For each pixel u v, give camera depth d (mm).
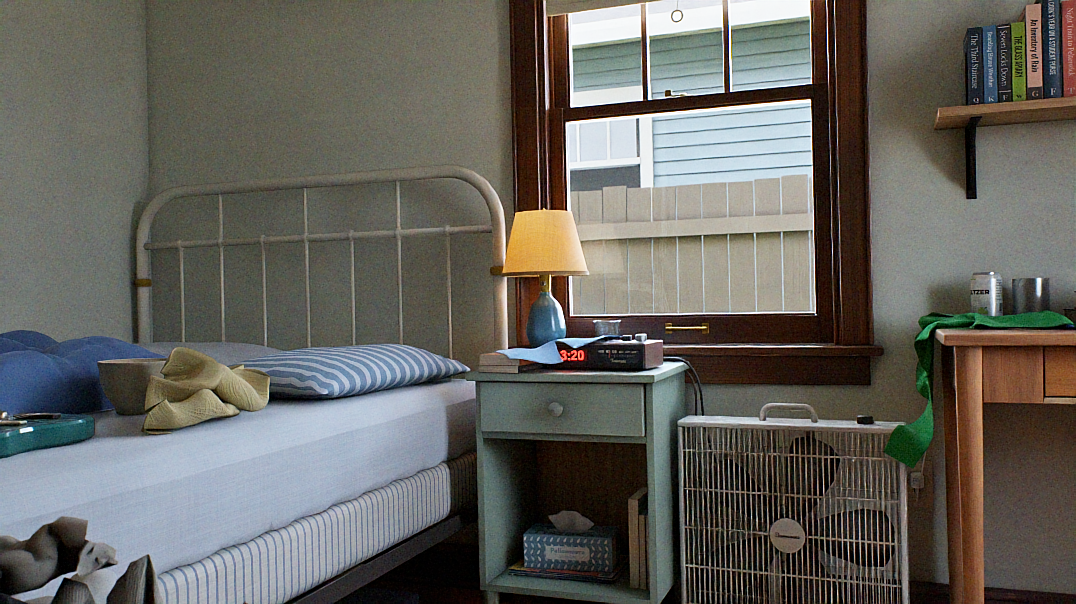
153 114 3045
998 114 2017
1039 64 1972
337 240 2799
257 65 2897
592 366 2158
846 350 2232
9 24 2571
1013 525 2154
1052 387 1687
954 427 2116
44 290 2661
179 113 3007
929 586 2212
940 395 2207
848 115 2258
